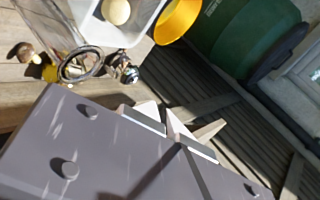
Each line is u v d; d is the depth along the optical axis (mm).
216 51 1330
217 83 1787
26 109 474
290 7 1194
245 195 125
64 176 74
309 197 1266
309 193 1322
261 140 1469
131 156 98
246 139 1339
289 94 1658
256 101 1778
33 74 529
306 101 1607
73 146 86
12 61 468
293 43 1258
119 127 107
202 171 119
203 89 1530
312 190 1364
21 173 69
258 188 137
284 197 1052
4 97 464
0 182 65
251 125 1579
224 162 1028
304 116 1621
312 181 1482
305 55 1759
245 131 1416
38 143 79
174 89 1291
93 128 97
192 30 1396
